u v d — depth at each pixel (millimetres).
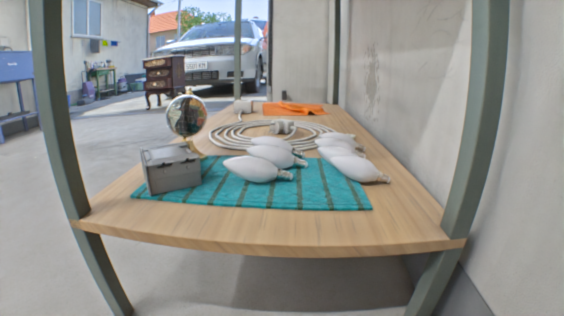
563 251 144
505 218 230
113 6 5725
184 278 469
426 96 448
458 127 343
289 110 1067
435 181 417
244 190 368
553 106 162
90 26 5003
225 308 408
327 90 2088
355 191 370
